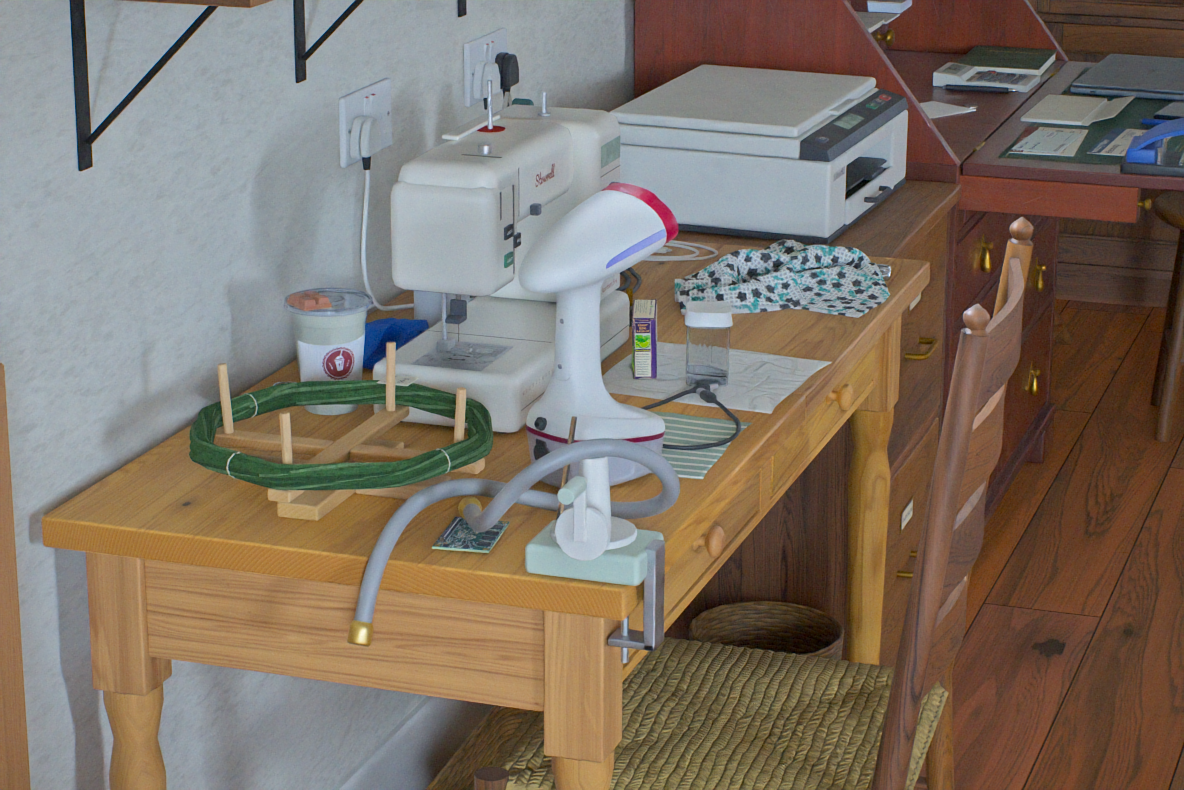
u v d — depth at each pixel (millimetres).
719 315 3085
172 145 2921
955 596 2834
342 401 2886
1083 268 6325
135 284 2873
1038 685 4211
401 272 2908
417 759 3730
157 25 2863
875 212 3990
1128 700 4157
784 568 3914
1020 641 4382
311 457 2865
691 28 4282
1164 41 6123
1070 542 4824
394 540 2573
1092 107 4624
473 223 2866
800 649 3821
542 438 2751
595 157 3115
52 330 2718
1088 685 4212
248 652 2698
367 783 3571
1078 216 4191
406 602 2624
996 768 3922
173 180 2931
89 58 2735
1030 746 3995
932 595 2662
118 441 2871
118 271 2835
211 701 3146
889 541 3993
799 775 2834
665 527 2661
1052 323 5237
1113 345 6034
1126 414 5547
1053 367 5869
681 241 3775
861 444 3692
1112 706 4135
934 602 2666
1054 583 4631
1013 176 4205
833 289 3495
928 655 2688
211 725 3152
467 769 3564
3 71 2583
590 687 2573
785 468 3207
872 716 2976
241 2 2550
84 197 2753
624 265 2705
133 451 2905
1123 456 5288
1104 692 4186
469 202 2861
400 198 2885
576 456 2500
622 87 4354
